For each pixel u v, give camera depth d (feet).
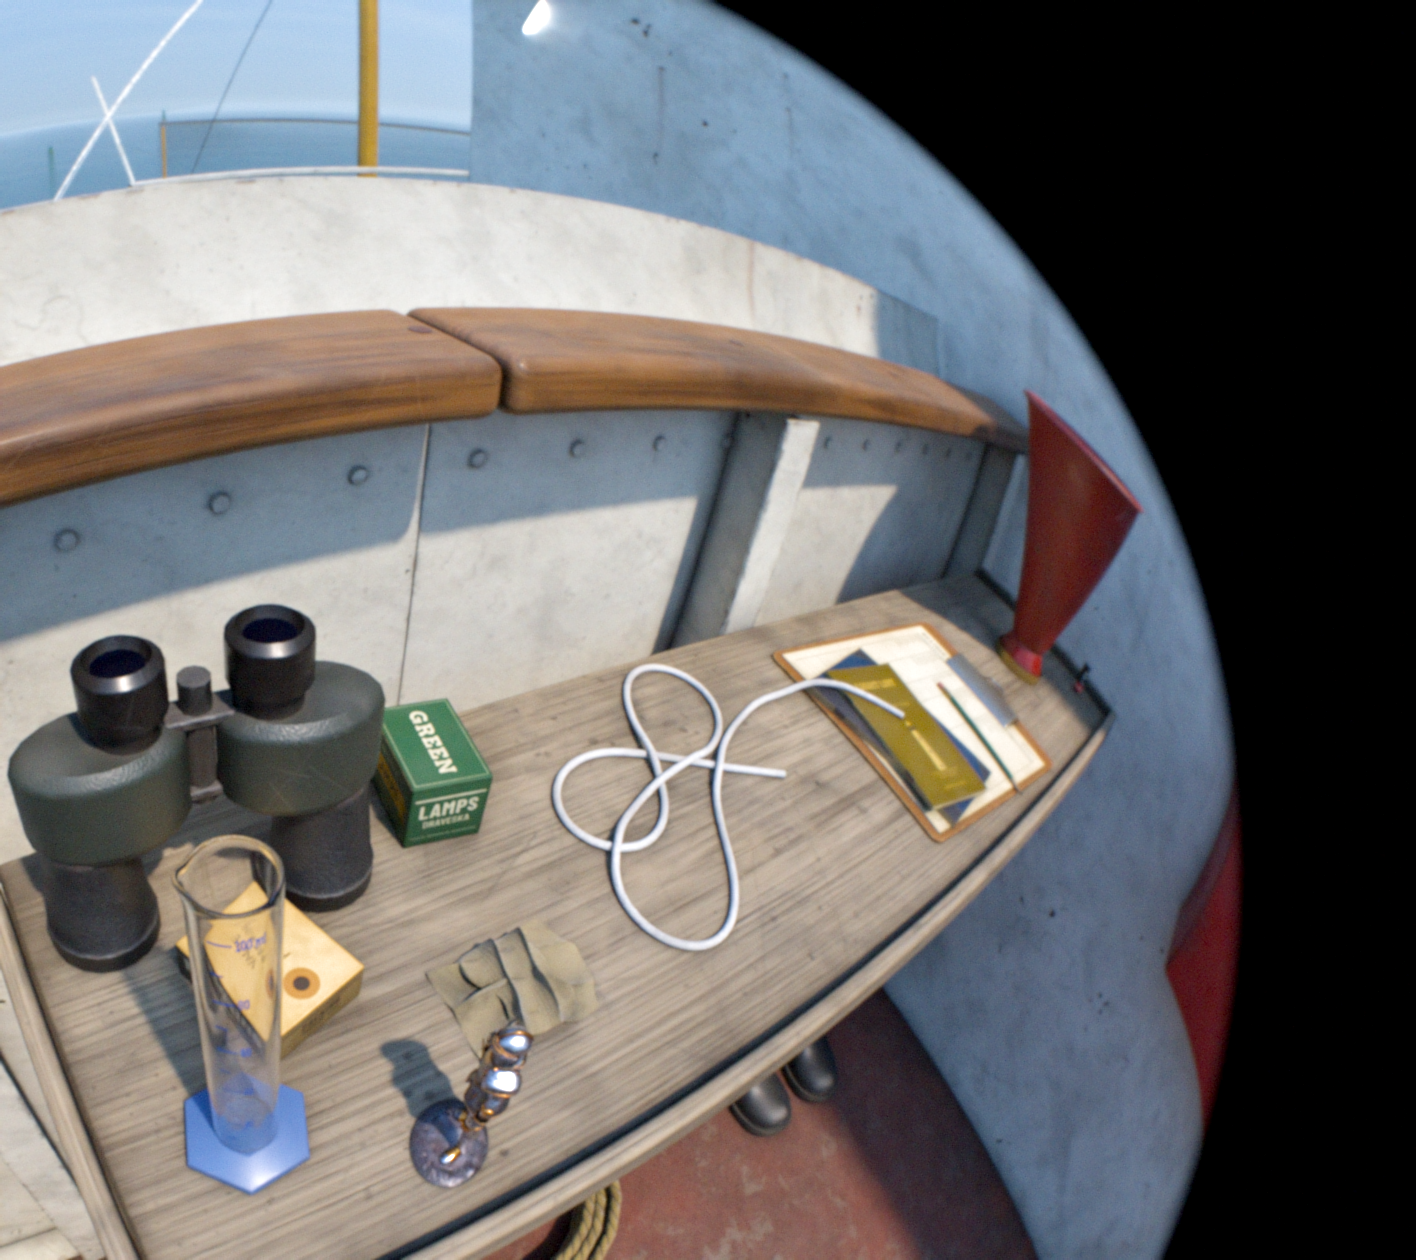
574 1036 1.450
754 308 2.116
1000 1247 3.371
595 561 2.099
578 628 2.277
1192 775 1.815
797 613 2.731
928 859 1.690
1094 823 2.716
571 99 3.684
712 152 3.065
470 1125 1.182
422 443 1.627
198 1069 1.426
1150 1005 2.356
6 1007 2.439
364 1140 1.345
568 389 1.372
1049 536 1.763
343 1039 1.459
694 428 1.857
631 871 1.674
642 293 1.969
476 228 1.714
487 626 2.123
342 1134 1.353
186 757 1.301
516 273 1.828
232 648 1.185
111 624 1.667
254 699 1.230
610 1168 1.241
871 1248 3.588
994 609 2.545
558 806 1.760
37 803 1.231
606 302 1.951
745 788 1.823
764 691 2.050
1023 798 1.836
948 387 2.098
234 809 1.778
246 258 1.605
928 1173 3.805
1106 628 2.275
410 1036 1.460
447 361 1.270
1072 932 3.000
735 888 1.623
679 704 2.000
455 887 1.653
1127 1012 2.567
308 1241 1.243
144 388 1.159
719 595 2.237
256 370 1.203
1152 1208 2.019
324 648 1.956
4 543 1.432
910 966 4.362
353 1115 1.373
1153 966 2.329
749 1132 4.125
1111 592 2.144
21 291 1.474
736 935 1.572
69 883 1.376
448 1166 1.302
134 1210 1.273
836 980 1.496
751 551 1.982
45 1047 1.385
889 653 2.197
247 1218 1.267
